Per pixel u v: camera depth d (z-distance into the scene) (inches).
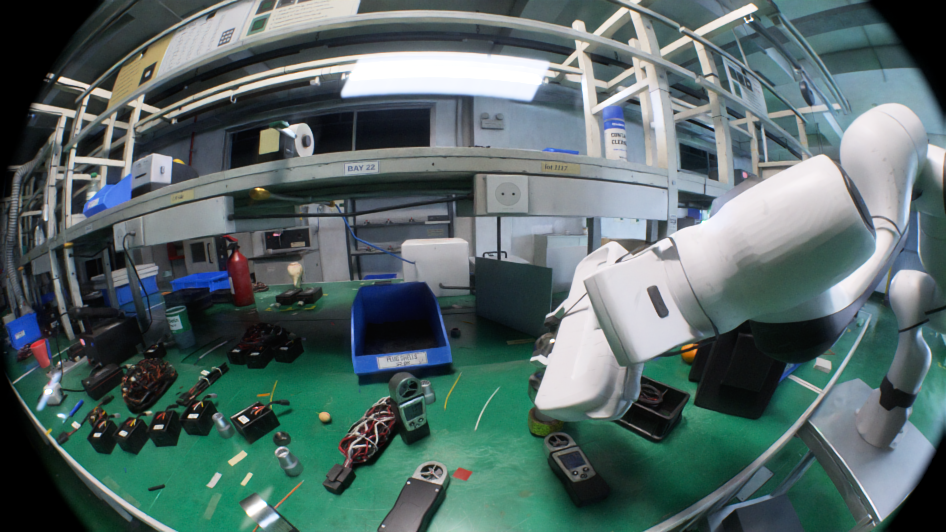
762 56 45.81
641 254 6.80
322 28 14.06
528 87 130.73
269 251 112.11
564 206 22.23
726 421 12.71
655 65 20.42
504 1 61.71
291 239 118.83
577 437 14.33
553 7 55.11
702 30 19.25
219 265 100.21
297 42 68.09
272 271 108.87
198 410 11.26
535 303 29.14
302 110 110.74
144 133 26.17
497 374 22.36
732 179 25.64
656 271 6.10
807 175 3.06
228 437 11.13
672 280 5.91
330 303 42.01
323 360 23.65
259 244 122.73
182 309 21.17
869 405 6.21
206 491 6.44
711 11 36.22
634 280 5.83
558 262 46.21
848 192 2.24
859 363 36.92
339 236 131.67
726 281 4.87
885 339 37.93
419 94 121.74
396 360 20.76
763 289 4.17
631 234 163.69
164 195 14.57
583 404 6.86
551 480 11.18
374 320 32.08
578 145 144.05
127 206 13.07
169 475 5.91
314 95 95.67
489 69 39.81
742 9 11.57
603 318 5.76
